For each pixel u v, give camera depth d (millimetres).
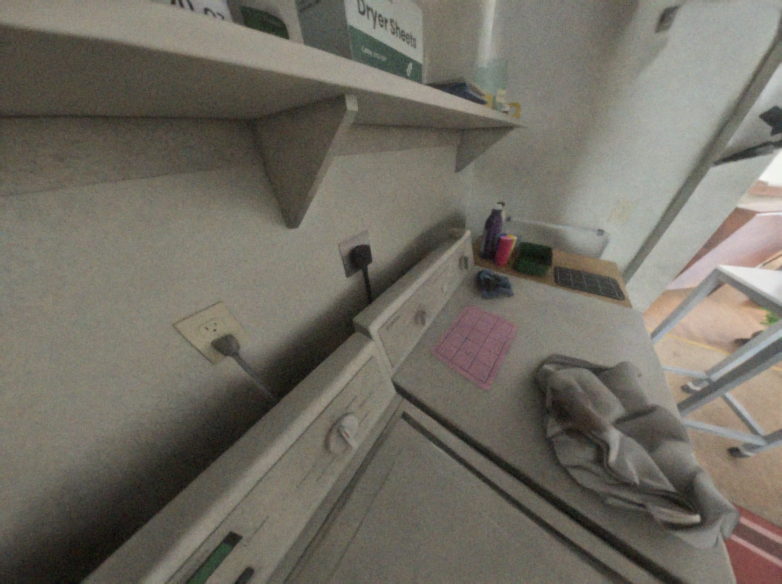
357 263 575
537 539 292
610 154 863
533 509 322
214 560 223
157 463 341
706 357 1427
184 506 227
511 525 306
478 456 383
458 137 887
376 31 225
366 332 459
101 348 255
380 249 689
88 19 72
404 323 544
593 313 675
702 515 276
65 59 86
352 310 662
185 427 361
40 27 65
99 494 289
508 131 803
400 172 655
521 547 286
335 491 352
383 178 598
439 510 322
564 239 1122
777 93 541
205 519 220
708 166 690
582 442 344
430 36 581
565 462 347
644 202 872
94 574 186
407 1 251
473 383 501
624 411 400
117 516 314
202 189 291
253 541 256
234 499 239
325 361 381
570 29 760
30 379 217
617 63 736
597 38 734
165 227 272
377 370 423
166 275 286
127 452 304
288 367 516
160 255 276
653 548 279
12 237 187
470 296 778
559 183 1016
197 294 322
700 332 1610
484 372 520
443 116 401
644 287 949
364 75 173
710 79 638
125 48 83
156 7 83
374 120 414
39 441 232
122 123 211
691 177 762
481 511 319
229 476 248
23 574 245
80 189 211
